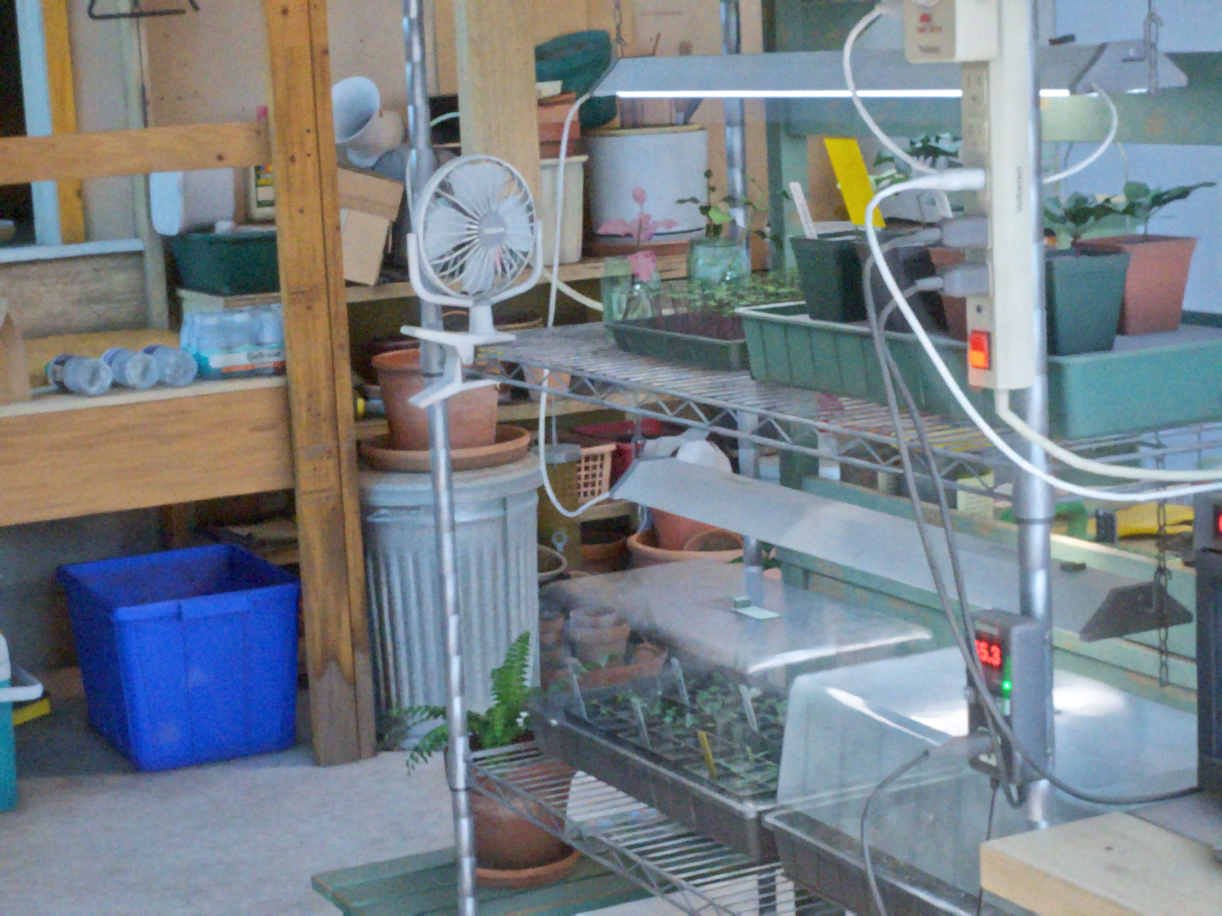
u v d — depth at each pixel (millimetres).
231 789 5233
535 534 5529
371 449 5425
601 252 6566
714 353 2590
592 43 6718
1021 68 1891
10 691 5109
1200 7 5825
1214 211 5868
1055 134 2669
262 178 6206
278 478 5278
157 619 5316
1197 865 1841
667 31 6904
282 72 5131
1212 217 5877
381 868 3432
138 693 5334
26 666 6327
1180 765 5063
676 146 6489
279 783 5259
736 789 2721
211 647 5381
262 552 6077
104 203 6257
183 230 6049
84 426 5077
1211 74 2439
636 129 6492
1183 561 2989
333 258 5232
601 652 5844
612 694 3140
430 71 6605
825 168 7185
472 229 2875
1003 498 2008
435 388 2896
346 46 6492
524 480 5414
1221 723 1960
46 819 5088
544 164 6313
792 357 2435
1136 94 2543
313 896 4547
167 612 5304
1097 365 2057
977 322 1939
